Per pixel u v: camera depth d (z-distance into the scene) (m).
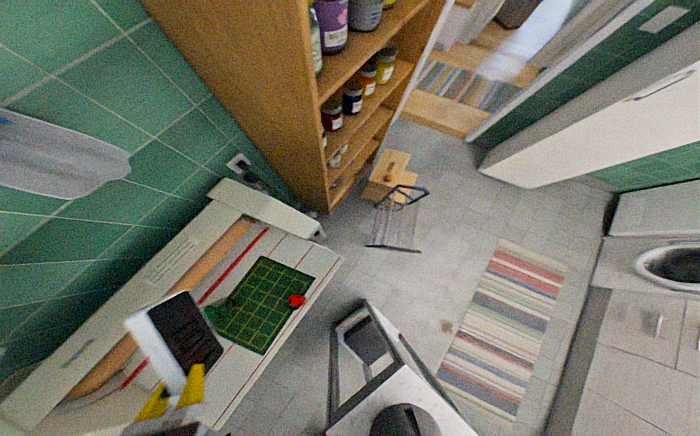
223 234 0.556
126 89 0.326
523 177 1.532
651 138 0.940
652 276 1.192
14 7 0.213
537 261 1.515
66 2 0.235
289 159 0.648
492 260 1.509
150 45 0.316
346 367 1.277
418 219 1.603
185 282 0.522
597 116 0.949
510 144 1.523
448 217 1.614
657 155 1.291
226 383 0.539
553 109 1.297
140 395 0.513
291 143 0.516
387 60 0.613
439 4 0.559
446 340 1.339
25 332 0.442
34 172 0.270
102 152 0.326
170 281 0.467
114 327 0.435
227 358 0.557
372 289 1.428
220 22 0.249
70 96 0.282
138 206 0.473
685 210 1.249
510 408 1.227
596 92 1.036
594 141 1.061
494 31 2.363
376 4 0.360
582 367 1.245
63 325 0.510
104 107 0.318
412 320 1.372
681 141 0.902
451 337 1.345
